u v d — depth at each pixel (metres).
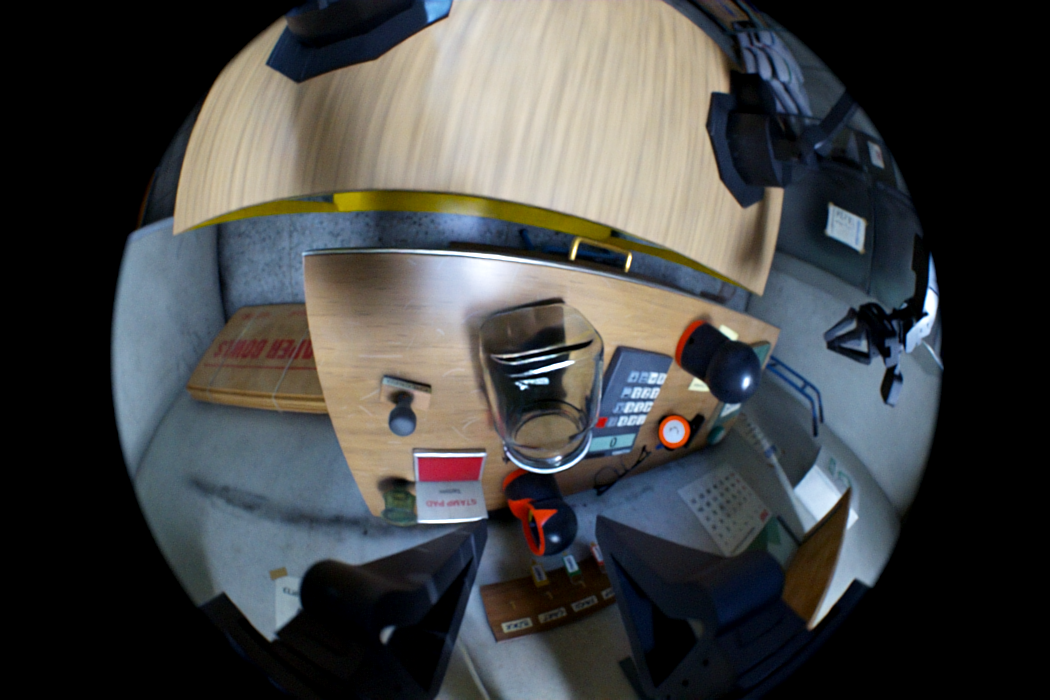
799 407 1.135
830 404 0.942
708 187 0.252
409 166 0.165
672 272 1.291
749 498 0.507
